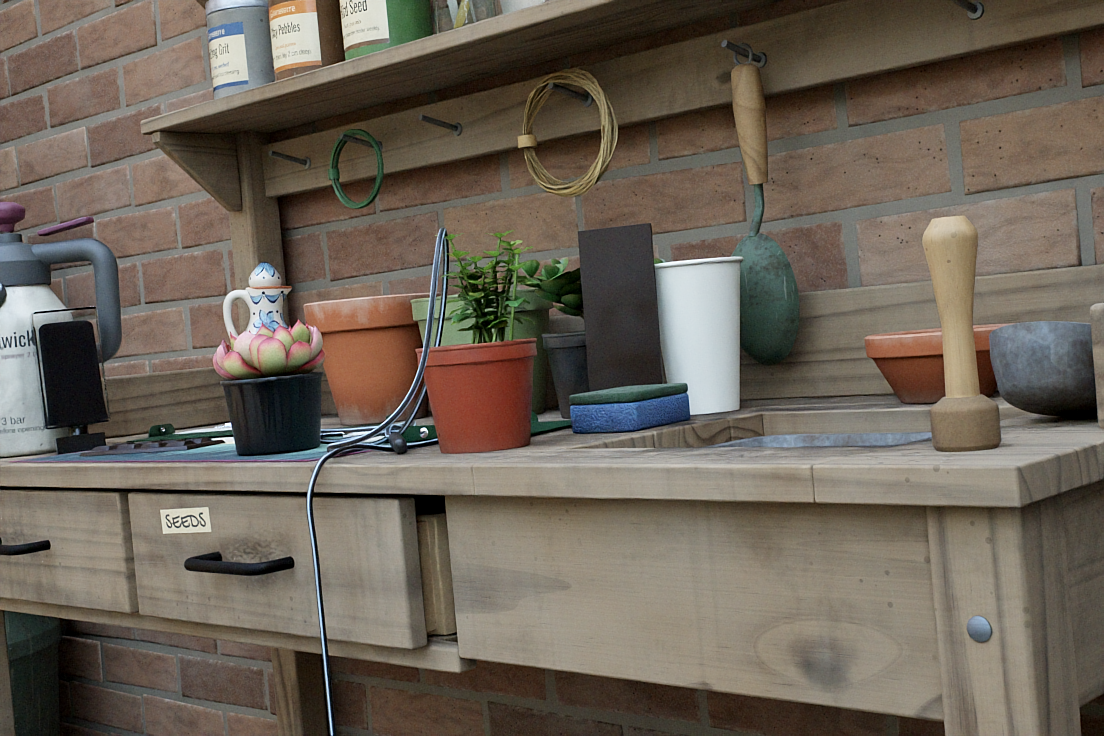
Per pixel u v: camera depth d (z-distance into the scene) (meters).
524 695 1.748
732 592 0.907
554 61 1.632
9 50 2.453
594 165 1.495
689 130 1.512
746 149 1.378
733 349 1.308
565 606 1.005
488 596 1.056
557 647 1.013
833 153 1.400
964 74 1.303
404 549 1.088
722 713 1.546
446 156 1.705
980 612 0.786
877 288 1.338
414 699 1.885
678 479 0.894
